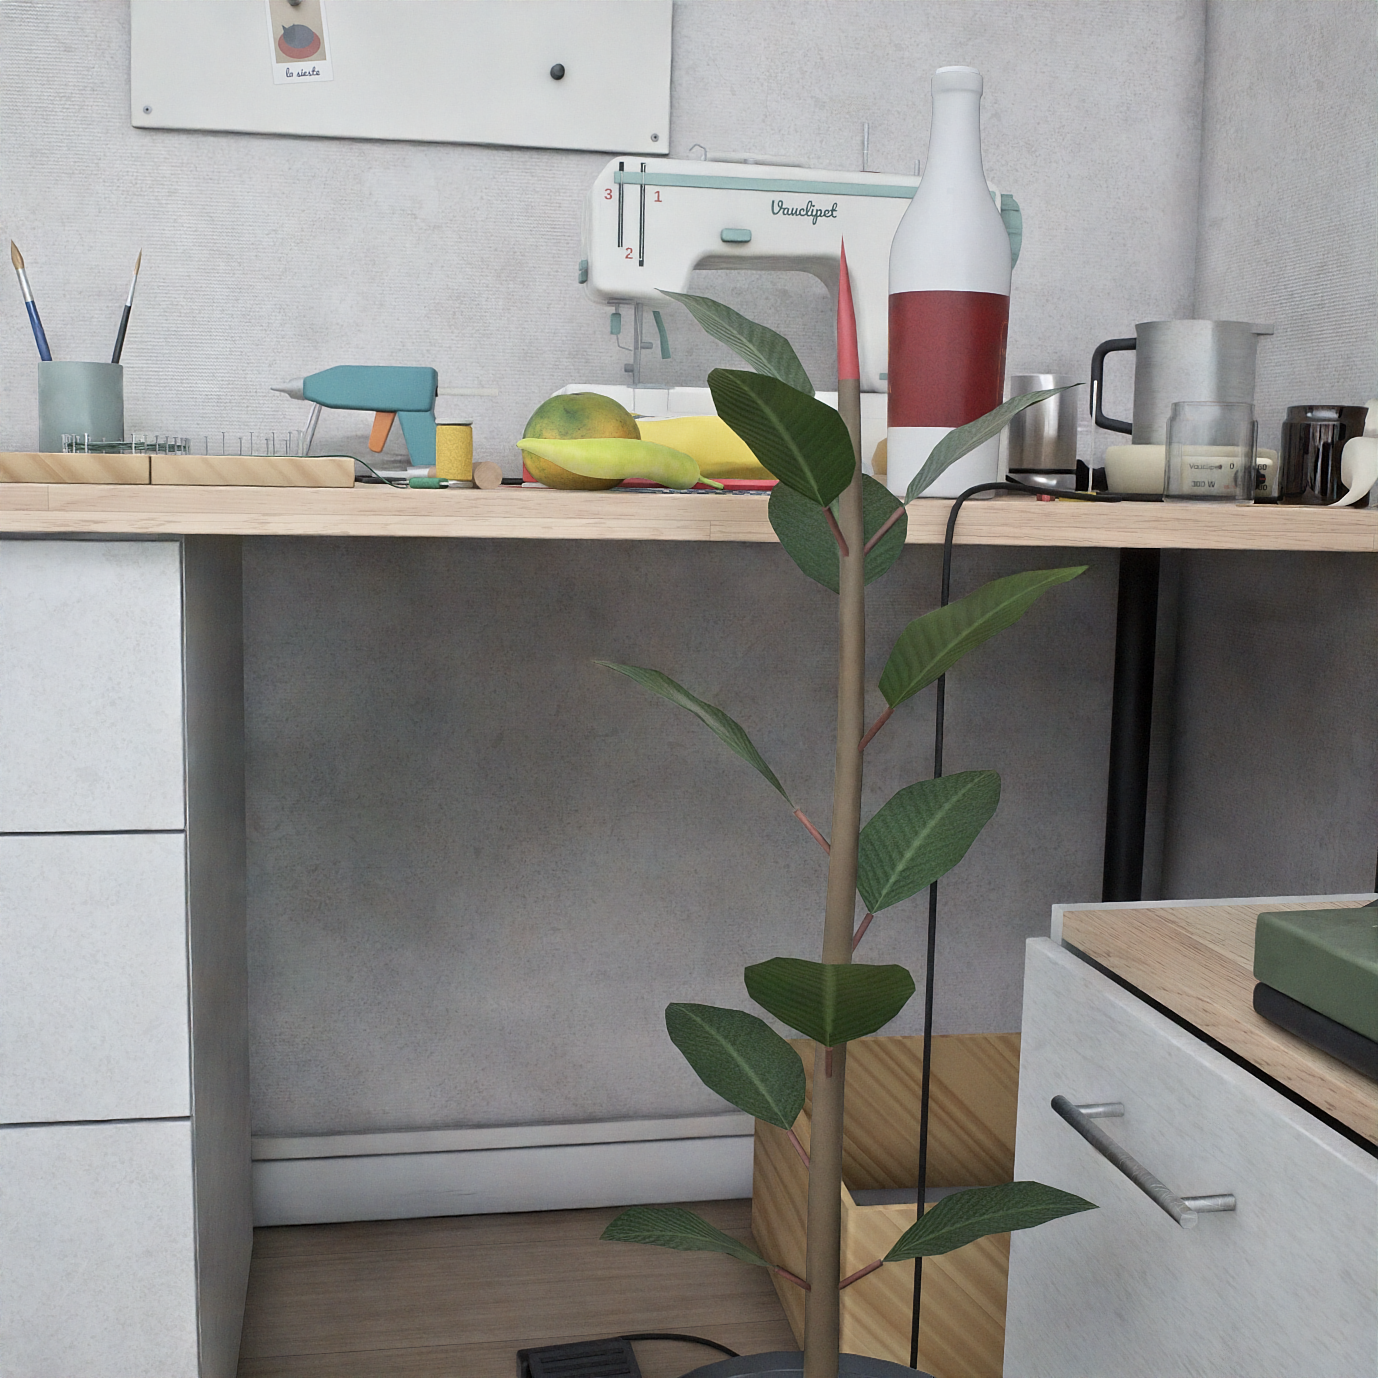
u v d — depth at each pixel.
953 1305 1.312
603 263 1.409
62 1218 1.054
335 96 1.561
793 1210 1.496
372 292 1.600
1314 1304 0.766
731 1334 1.494
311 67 1.553
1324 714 1.526
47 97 1.521
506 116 1.594
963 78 1.104
